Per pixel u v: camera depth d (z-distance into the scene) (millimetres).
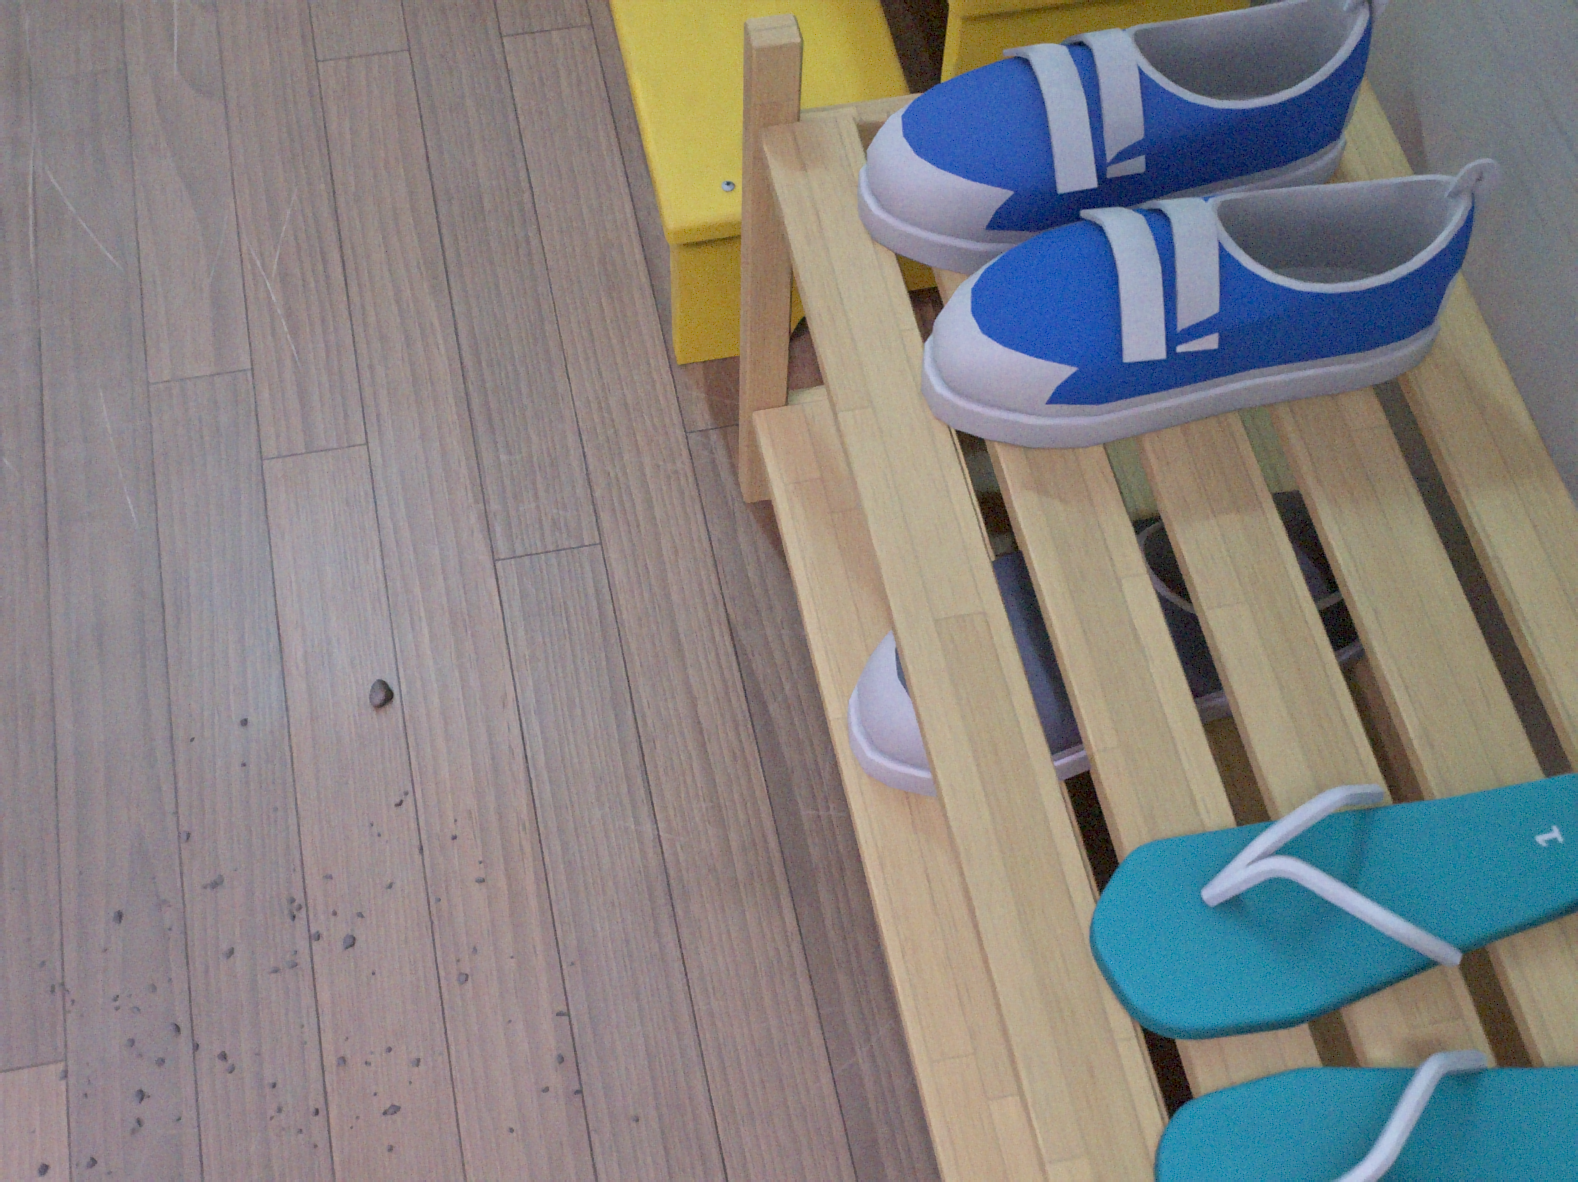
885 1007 1010
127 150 1282
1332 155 892
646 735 1083
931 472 824
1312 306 794
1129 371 797
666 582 1131
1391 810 738
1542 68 839
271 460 1166
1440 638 790
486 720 1085
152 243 1245
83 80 1311
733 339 1197
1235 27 870
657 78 1145
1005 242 860
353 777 1066
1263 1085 685
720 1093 986
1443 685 780
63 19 1338
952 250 864
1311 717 771
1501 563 808
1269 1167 671
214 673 1096
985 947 722
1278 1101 682
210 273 1234
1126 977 703
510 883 1039
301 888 1034
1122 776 757
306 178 1274
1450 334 866
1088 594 796
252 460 1166
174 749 1072
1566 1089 687
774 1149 973
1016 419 817
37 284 1226
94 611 1113
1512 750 766
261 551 1135
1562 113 830
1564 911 724
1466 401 848
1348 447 835
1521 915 719
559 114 1306
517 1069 990
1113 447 1080
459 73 1322
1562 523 819
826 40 1163
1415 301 810
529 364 1205
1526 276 878
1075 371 796
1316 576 1014
